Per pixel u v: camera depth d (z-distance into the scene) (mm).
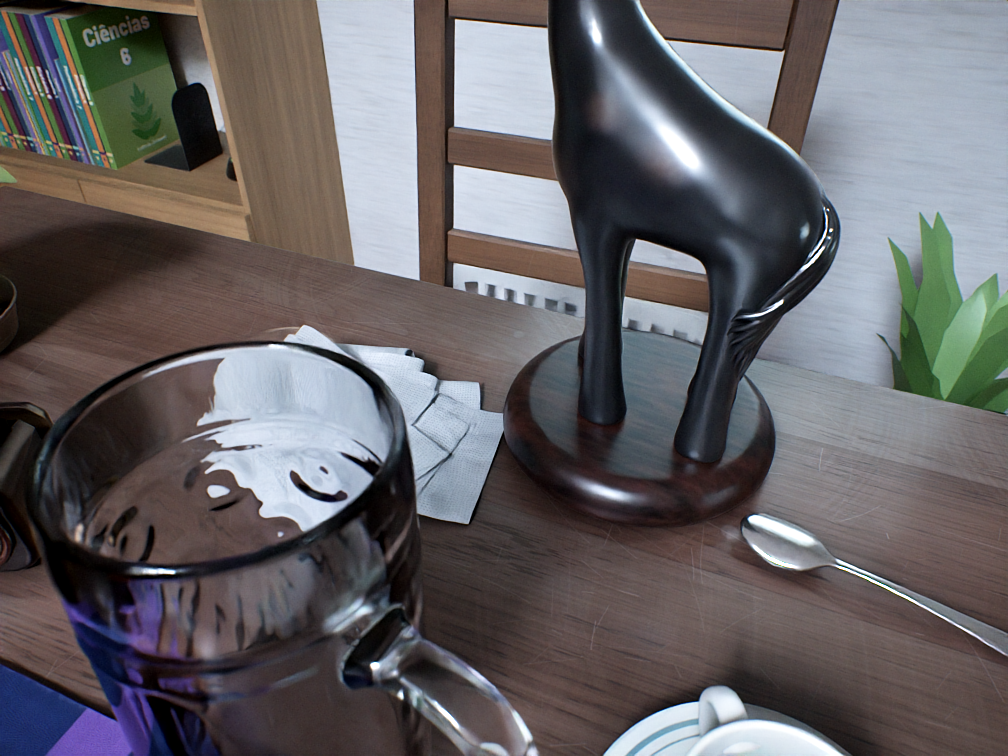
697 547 350
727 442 368
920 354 963
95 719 282
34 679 298
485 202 1483
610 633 315
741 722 227
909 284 1001
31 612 322
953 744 279
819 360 1403
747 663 304
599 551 348
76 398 433
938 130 1104
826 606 325
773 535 341
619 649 309
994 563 344
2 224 600
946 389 1047
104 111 1406
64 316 498
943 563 343
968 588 333
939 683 298
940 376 1046
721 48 1153
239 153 1278
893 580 336
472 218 1518
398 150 1490
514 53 1283
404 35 1342
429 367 456
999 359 945
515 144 805
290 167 1414
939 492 378
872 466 392
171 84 1535
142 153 1510
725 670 302
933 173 1141
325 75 1444
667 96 283
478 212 1503
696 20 686
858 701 292
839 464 393
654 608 324
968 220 1161
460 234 886
